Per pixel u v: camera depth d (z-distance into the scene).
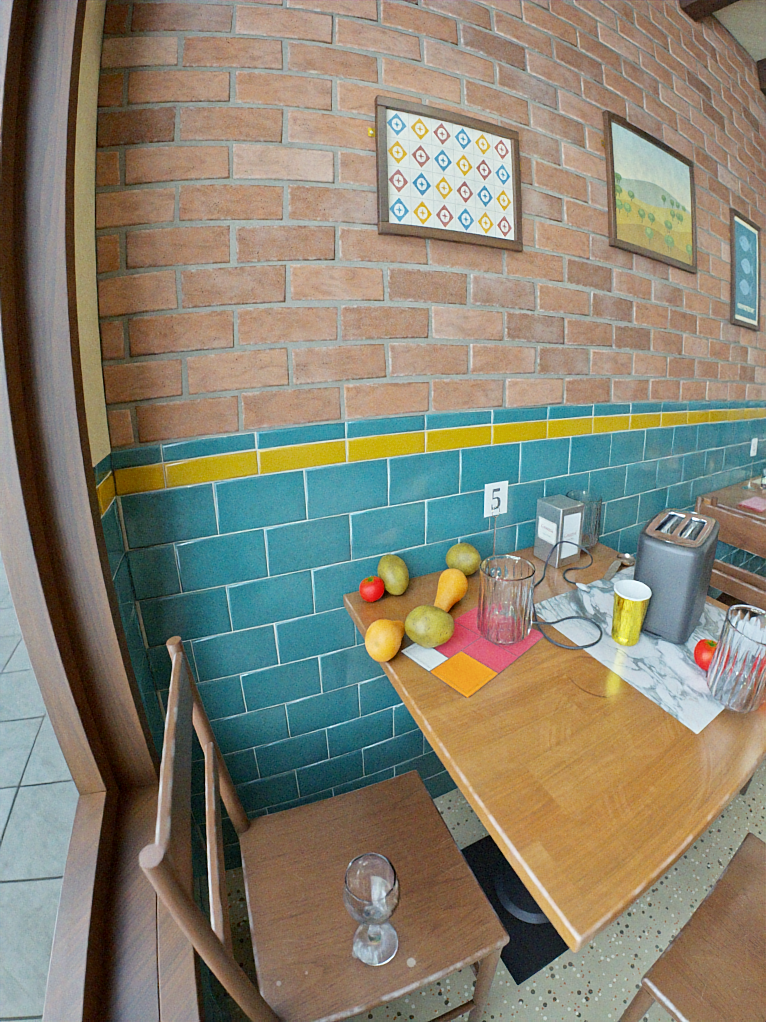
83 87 0.523
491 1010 0.735
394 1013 0.748
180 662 0.621
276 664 1.017
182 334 0.792
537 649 0.800
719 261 1.425
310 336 0.896
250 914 0.604
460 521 1.139
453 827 1.238
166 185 0.717
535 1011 0.716
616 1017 0.658
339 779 1.167
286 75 0.746
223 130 0.729
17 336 0.513
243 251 0.803
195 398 0.832
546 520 1.129
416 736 1.244
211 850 0.505
